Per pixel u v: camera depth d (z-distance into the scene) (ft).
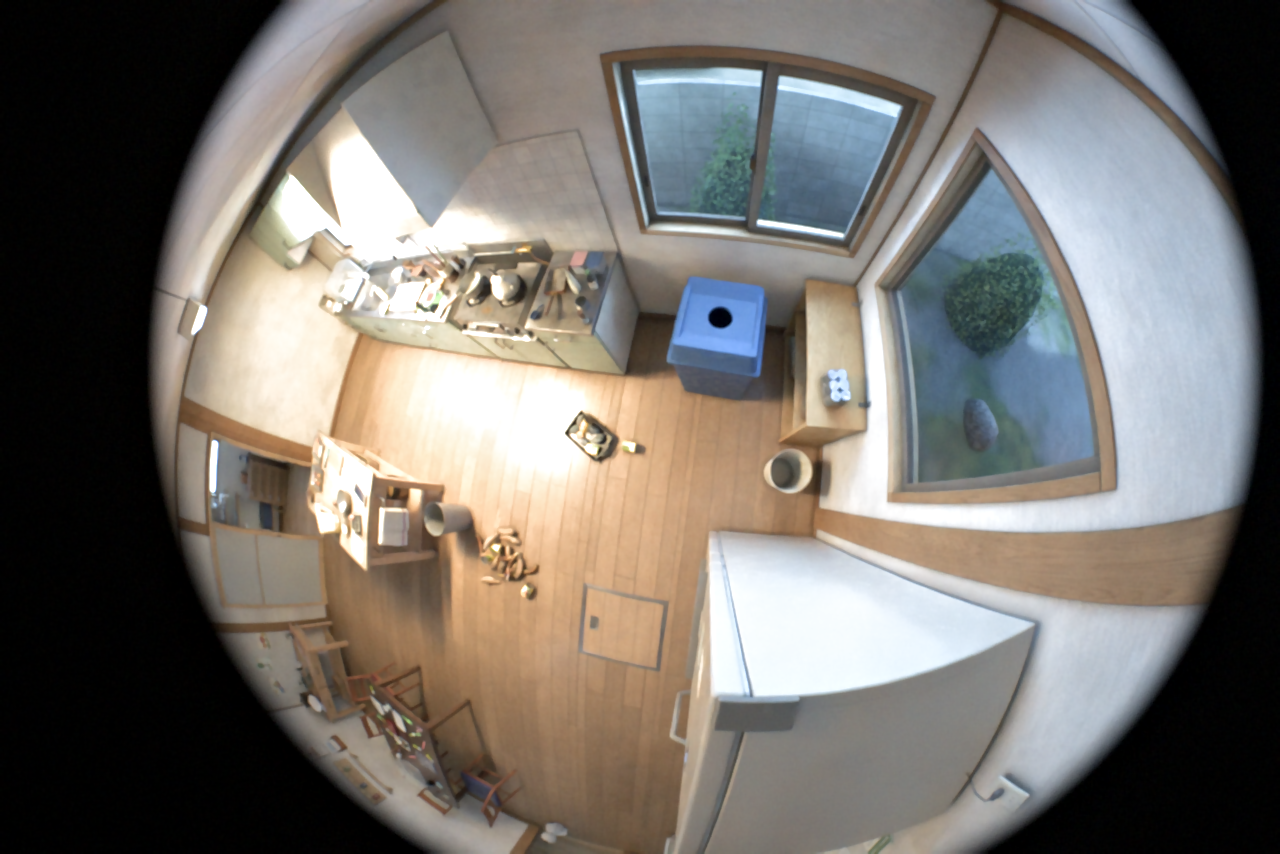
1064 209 1.163
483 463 7.125
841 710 0.887
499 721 4.000
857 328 5.613
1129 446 0.642
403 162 1.976
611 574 6.245
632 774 3.641
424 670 4.261
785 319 7.827
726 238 5.383
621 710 4.736
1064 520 1.060
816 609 2.146
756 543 5.330
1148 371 0.542
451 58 1.823
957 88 1.933
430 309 5.625
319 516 3.081
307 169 1.347
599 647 5.494
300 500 5.675
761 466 7.172
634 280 7.018
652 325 8.507
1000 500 1.792
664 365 8.095
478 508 6.670
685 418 7.604
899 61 1.956
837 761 0.710
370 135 1.372
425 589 5.549
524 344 6.524
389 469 6.162
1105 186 0.679
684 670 5.314
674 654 5.492
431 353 8.348
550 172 4.129
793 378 7.645
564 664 5.213
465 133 2.737
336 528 3.439
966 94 1.923
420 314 5.707
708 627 1.967
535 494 6.894
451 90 2.135
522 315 5.715
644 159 4.172
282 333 4.305
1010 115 1.419
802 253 5.485
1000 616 1.192
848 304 5.802
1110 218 0.723
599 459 7.247
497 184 4.264
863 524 4.297
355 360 8.345
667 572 6.294
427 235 5.403
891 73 2.135
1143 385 0.581
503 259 6.364
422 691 3.796
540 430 7.489
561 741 4.020
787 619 1.960
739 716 0.888
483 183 4.197
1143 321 0.577
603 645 5.523
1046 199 1.335
